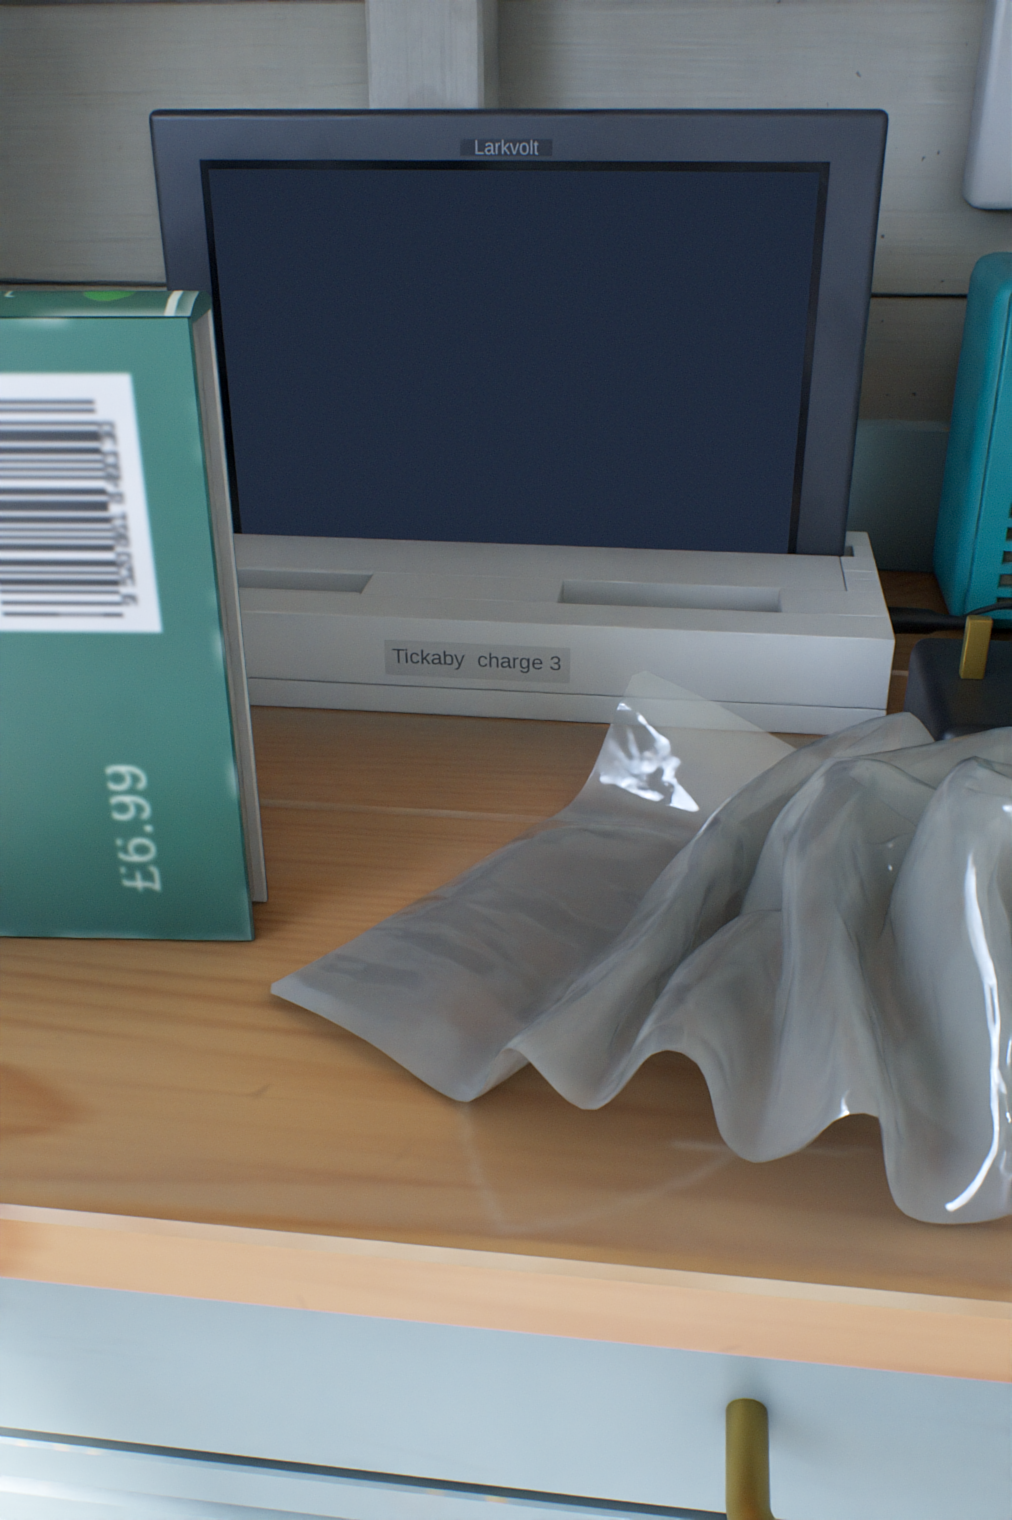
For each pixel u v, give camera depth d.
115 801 0.348
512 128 0.470
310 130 0.478
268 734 0.471
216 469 0.328
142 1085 0.318
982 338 0.496
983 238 0.590
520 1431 0.323
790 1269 0.270
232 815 0.349
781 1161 0.295
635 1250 0.275
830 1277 0.268
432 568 0.509
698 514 0.518
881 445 0.576
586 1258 0.273
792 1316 0.269
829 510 0.512
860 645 0.451
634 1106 0.311
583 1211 0.284
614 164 0.470
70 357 0.300
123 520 0.316
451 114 0.471
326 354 0.510
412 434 0.519
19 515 0.317
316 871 0.396
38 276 0.650
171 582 0.322
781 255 0.475
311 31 0.589
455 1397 0.321
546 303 0.492
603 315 0.492
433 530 0.535
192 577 0.321
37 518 0.317
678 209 0.473
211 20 0.593
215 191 0.490
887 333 0.612
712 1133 0.303
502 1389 0.318
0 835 0.354
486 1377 0.317
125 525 0.316
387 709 0.484
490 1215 0.283
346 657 0.477
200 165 0.488
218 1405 0.333
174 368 0.300
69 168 0.627
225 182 0.489
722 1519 0.330
